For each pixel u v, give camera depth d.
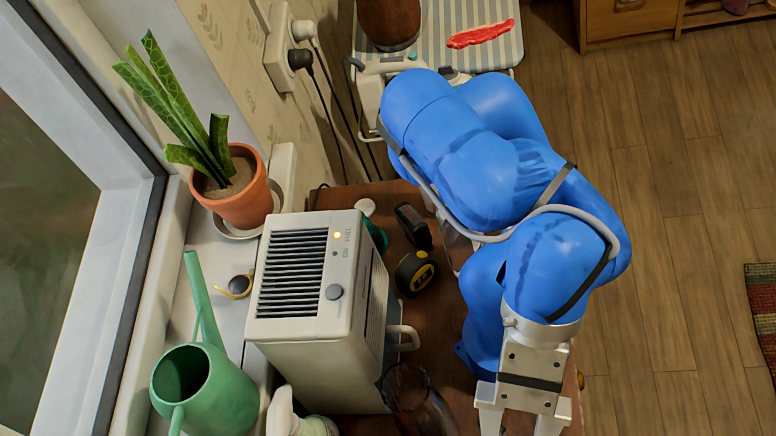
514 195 0.694
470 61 1.505
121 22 1.013
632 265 2.134
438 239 1.292
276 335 0.921
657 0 2.404
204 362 1.007
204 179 1.147
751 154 2.250
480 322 0.988
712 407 1.885
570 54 2.613
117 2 0.985
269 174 1.240
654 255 2.137
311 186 1.478
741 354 1.941
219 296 1.128
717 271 2.074
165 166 1.191
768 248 2.080
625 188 2.275
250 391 0.986
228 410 0.938
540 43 2.671
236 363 1.060
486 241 0.704
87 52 0.990
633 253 2.153
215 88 1.116
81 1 0.985
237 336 1.084
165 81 0.986
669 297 2.061
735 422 1.856
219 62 1.098
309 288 0.949
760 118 2.312
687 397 1.910
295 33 1.341
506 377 0.729
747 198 2.175
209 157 1.063
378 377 1.039
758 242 2.096
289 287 1.006
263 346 0.940
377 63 1.365
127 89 1.074
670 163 2.291
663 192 2.241
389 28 1.493
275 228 1.011
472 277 0.921
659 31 2.535
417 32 1.552
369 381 1.030
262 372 1.044
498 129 0.848
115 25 1.017
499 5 1.574
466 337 1.100
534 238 0.653
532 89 2.563
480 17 1.567
